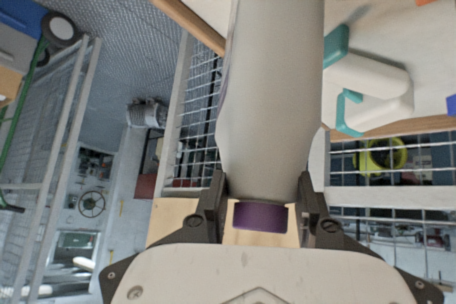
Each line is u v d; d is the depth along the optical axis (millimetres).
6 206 1453
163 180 1043
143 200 3330
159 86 2484
